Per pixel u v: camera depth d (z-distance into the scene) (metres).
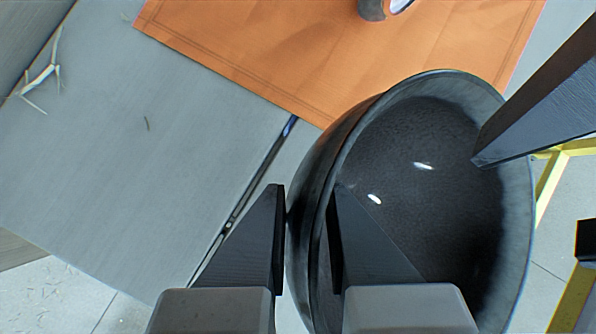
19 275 1.027
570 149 0.991
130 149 0.240
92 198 0.235
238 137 0.249
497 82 0.272
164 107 0.244
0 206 0.229
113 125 0.239
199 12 0.249
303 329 0.246
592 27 0.062
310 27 0.257
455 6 0.272
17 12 0.210
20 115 0.233
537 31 0.280
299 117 0.254
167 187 0.241
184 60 0.247
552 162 1.030
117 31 0.243
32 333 1.022
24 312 1.023
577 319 0.412
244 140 0.249
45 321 1.028
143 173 0.240
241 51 0.251
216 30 0.249
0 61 0.218
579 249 0.093
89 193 0.235
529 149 0.075
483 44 0.273
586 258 0.091
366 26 0.262
